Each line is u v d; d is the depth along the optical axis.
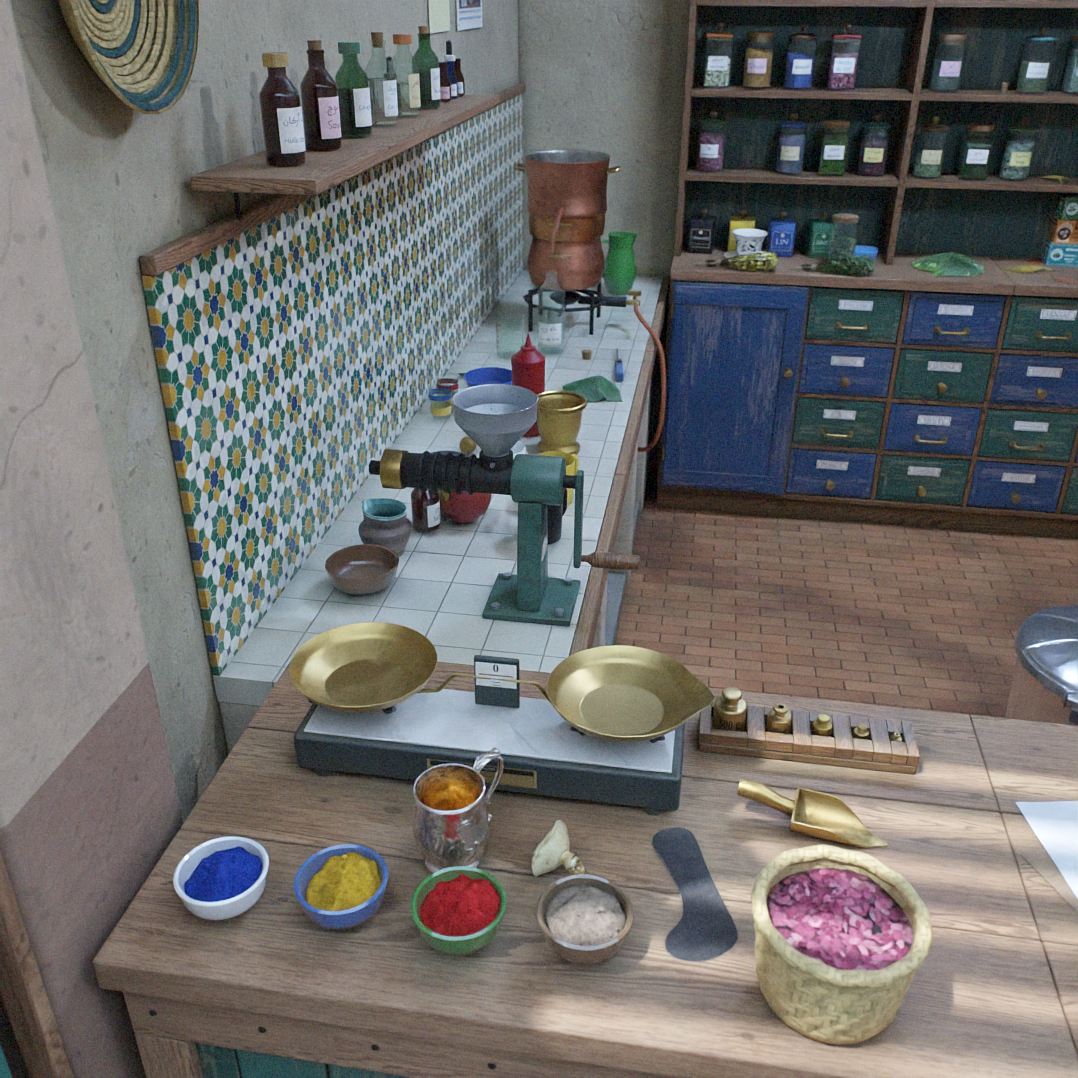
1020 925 1.062
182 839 1.166
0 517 0.864
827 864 1.010
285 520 1.820
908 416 3.533
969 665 2.994
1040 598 3.323
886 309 3.380
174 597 1.477
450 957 1.025
